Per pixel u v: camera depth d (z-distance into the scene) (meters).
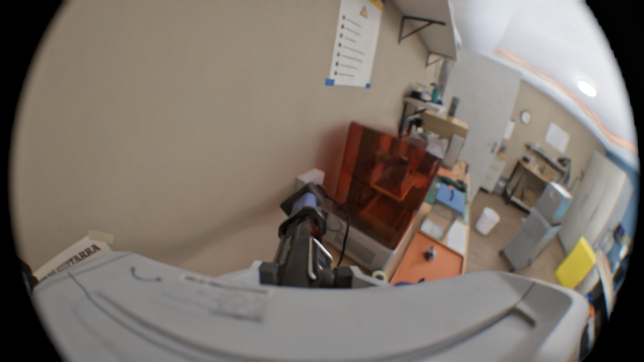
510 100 1.441
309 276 0.104
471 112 1.857
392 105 0.796
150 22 0.105
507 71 1.324
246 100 0.275
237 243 0.400
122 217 0.169
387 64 0.590
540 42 0.770
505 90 1.442
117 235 0.165
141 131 0.163
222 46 0.198
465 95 1.829
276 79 0.299
